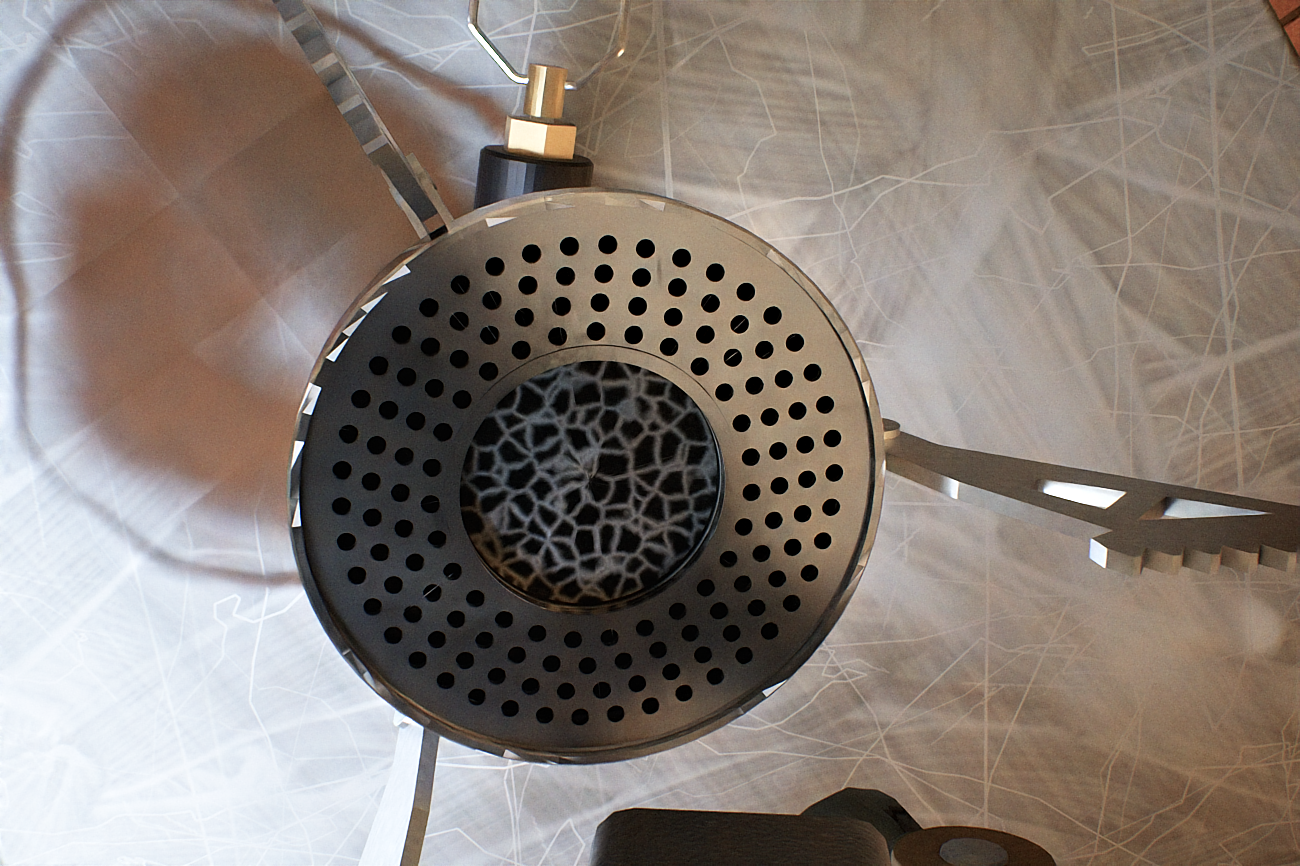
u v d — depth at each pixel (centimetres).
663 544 17.8
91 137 23.0
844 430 17.6
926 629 27.1
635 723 18.0
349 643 17.3
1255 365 26.9
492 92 23.8
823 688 27.1
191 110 23.1
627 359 16.9
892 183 25.1
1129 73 25.3
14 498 24.1
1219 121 25.7
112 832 25.7
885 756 27.6
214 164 23.3
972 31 24.7
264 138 23.3
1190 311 26.4
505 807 26.7
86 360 23.7
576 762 17.9
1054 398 26.4
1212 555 15.5
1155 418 26.8
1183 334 26.5
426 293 16.4
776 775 27.3
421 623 17.3
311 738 25.8
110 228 23.3
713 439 17.6
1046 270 25.8
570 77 23.9
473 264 16.5
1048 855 17.5
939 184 25.2
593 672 17.8
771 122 24.5
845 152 24.8
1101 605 27.5
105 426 24.0
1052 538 27.0
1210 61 25.4
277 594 25.1
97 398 23.8
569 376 17.2
